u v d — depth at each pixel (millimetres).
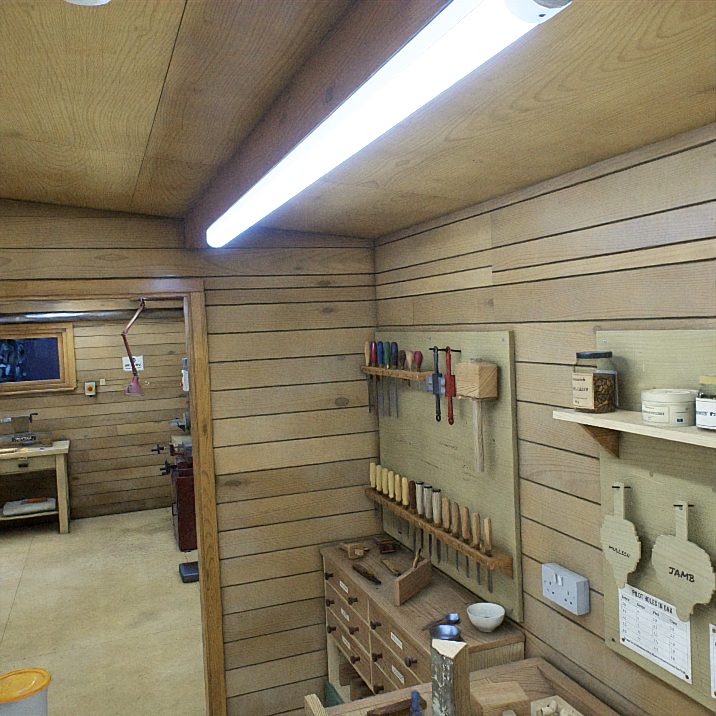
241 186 1697
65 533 6554
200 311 2759
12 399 6805
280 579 2926
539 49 1075
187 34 1084
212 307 2790
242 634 2878
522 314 2005
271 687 2934
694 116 1335
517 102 1303
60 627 4460
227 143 1667
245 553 2870
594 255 1708
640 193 1554
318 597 2991
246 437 2856
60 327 6918
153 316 7123
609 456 1668
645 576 1582
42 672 3261
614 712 1701
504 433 2094
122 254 2666
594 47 1060
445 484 2476
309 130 1163
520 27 653
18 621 4587
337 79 1023
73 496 7026
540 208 1897
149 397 7248
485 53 712
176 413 7348
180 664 3891
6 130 1660
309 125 1162
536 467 1985
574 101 1285
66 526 6554
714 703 1425
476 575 2307
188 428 6964
